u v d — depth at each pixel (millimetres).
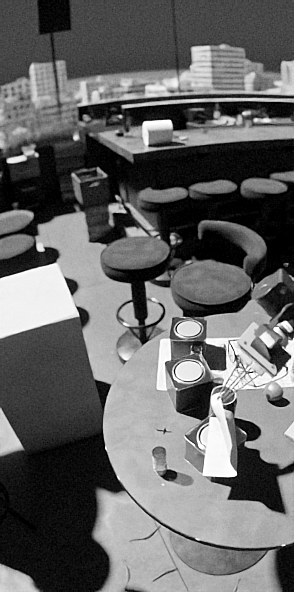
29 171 4667
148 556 1425
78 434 1989
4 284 1821
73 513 1632
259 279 3248
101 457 1921
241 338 682
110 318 2940
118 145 3212
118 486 1765
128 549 1461
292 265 3409
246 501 707
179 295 1792
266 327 602
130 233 3754
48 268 1916
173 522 683
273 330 620
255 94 5604
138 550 1455
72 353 1674
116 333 2788
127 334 2659
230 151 3482
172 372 923
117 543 1490
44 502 1681
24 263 2692
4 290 1774
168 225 3086
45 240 4211
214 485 751
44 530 1542
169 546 1464
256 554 1364
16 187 4715
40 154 4884
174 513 701
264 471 764
